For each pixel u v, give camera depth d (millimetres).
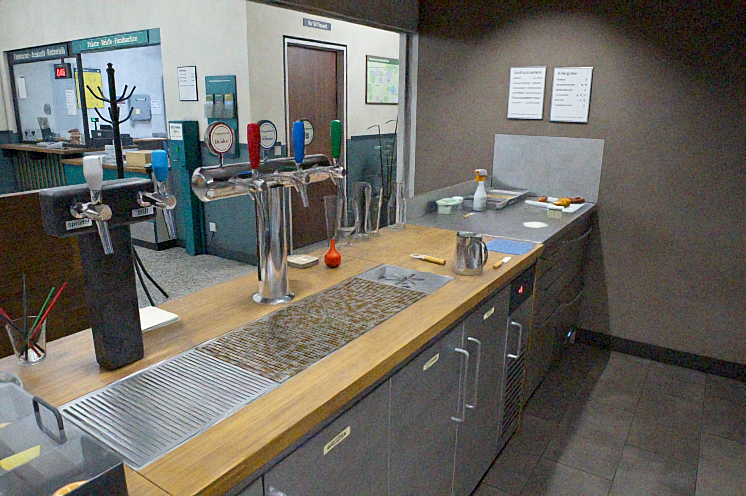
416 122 3709
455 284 1695
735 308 2854
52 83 7683
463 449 1810
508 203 3047
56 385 1057
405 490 1454
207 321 1388
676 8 2706
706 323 2953
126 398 1018
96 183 928
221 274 4694
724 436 2404
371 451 1250
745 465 2198
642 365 3094
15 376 1052
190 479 798
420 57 3584
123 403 1001
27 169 7148
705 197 2825
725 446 2330
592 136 3085
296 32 4893
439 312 1465
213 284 4433
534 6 3103
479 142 3484
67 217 980
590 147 3104
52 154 6628
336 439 1110
